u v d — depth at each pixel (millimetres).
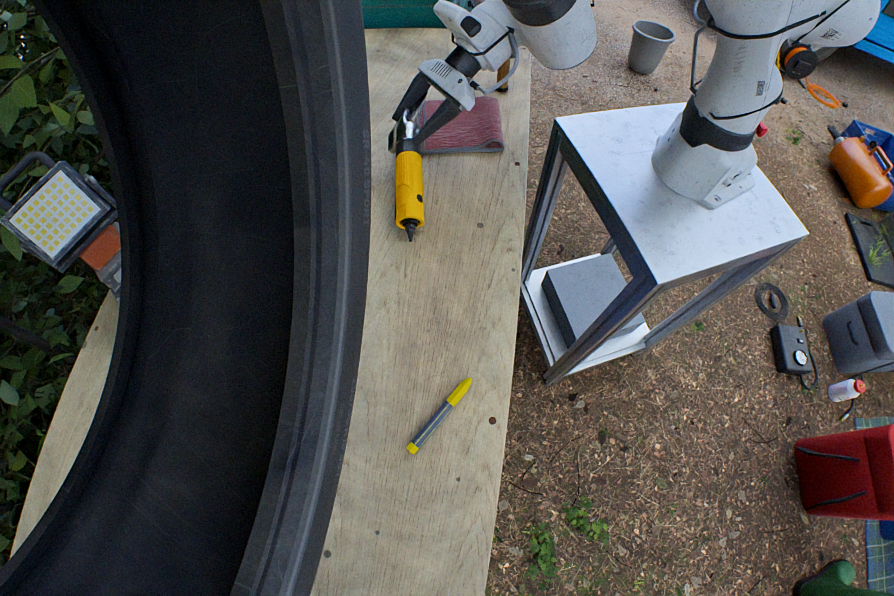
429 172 579
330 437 257
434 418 390
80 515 231
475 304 467
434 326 455
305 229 235
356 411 409
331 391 263
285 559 209
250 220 319
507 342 441
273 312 327
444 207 543
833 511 786
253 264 328
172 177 309
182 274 336
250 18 221
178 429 306
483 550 333
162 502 267
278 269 323
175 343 333
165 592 215
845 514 743
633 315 611
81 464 221
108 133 224
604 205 579
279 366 321
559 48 400
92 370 439
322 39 184
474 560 329
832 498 800
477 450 383
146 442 297
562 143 662
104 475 263
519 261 494
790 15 274
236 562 242
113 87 238
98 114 214
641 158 601
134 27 223
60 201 341
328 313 263
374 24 865
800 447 971
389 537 343
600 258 1138
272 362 323
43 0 144
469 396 412
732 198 549
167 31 228
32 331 722
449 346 442
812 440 943
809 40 306
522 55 748
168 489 275
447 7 407
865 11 246
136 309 280
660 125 645
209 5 214
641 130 637
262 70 250
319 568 327
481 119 620
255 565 192
